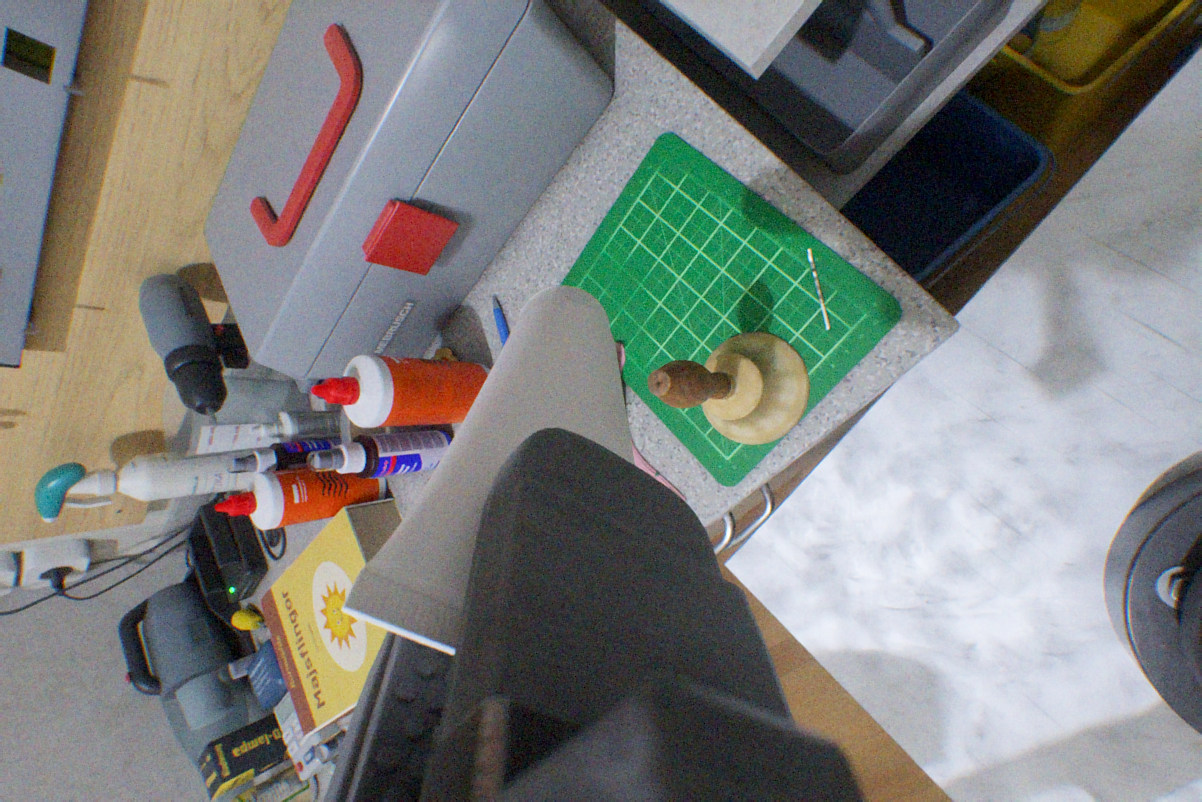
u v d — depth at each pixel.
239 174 0.482
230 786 0.720
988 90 0.876
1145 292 0.323
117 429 0.705
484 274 0.543
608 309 0.456
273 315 0.450
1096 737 0.341
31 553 0.810
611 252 0.453
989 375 0.370
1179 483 0.309
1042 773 0.357
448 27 0.331
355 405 0.430
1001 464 0.367
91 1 0.387
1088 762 0.343
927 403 0.392
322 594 0.614
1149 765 0.327
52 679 0.794
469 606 0.054
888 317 0.337
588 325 0.149
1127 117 0.899
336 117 0.373
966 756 0.382
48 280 0.517
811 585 0.442
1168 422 0.319
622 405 0.132
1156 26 0.644
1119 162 0.328
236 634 0.884
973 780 0.380
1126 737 0.333
